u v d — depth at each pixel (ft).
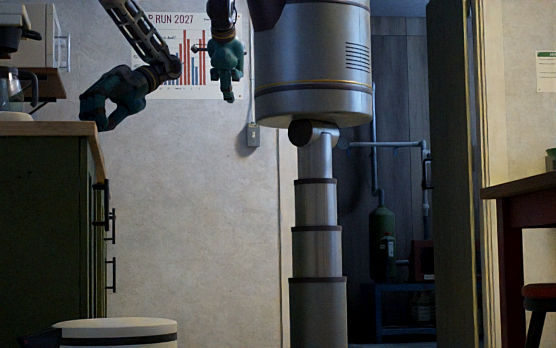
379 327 25.706
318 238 10.142
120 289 15.486
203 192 15.784
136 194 15.650
